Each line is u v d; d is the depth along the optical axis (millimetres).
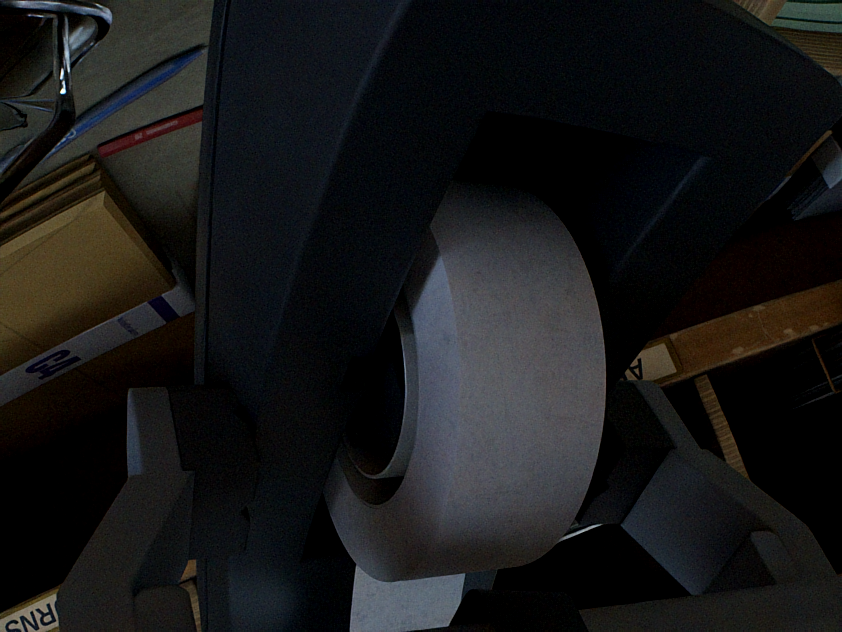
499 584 676
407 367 100
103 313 476
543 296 90
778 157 74
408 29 54
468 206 92
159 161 386
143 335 539
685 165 78
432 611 136
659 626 88
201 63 312
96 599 85
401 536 108
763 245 642
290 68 69
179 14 266
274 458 113
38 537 698
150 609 85
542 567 673
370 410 113
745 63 58
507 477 95
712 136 70
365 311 90
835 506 653
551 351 90
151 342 558
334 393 103
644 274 94
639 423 122
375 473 117
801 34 277
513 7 52
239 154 84
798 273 641
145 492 95
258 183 83
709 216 84
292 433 109
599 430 96
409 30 54
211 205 99
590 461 98
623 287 96
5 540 700
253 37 73
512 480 95
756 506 116
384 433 109
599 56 59
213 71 89
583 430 95
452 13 53
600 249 95
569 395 92
